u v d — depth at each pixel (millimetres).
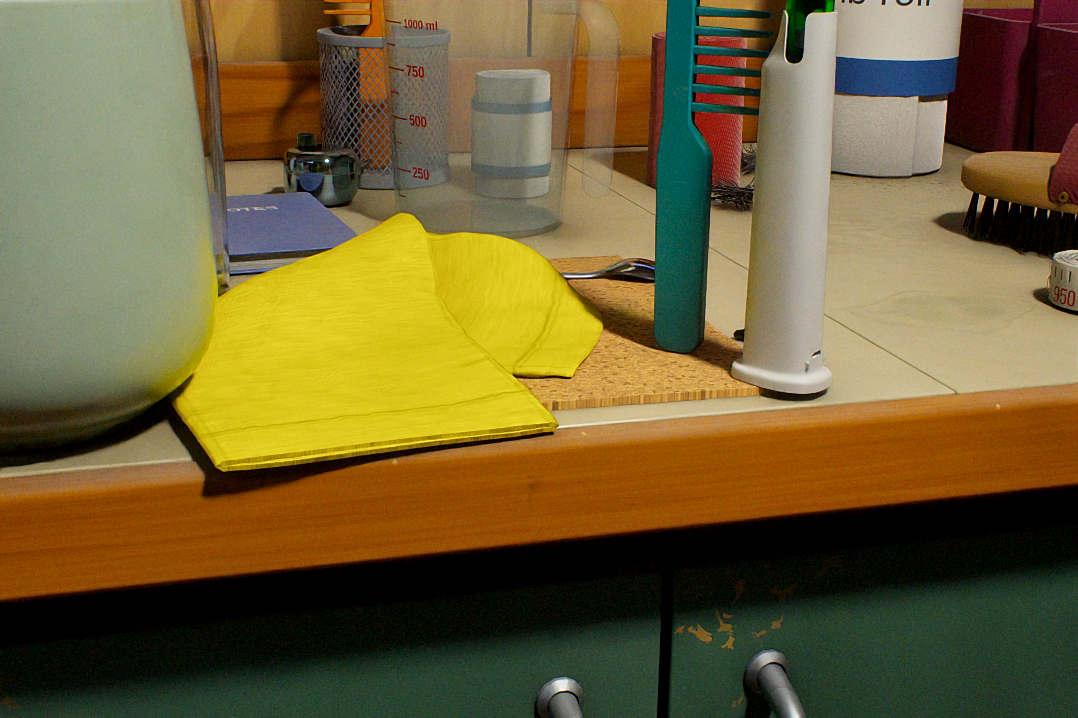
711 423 604
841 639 681
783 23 597
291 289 672
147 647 589
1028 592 703
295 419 574
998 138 1178
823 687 686
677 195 658
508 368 642
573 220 952
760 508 614
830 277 827
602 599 640
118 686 590
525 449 578
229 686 603
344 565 571
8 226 507
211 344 639
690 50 639
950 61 1091
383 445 561
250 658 602
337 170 964
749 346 639
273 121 1124
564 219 955
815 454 614
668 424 602
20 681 578
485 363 630
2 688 577
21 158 504
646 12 1199
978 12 1248
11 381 521
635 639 650
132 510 540
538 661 640
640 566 647
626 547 1321
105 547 541
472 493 576
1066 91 1083
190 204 559
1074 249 868
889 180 1095
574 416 609
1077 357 695
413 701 629
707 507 607
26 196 507
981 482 641
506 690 640
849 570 672
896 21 1064
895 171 1097
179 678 596
